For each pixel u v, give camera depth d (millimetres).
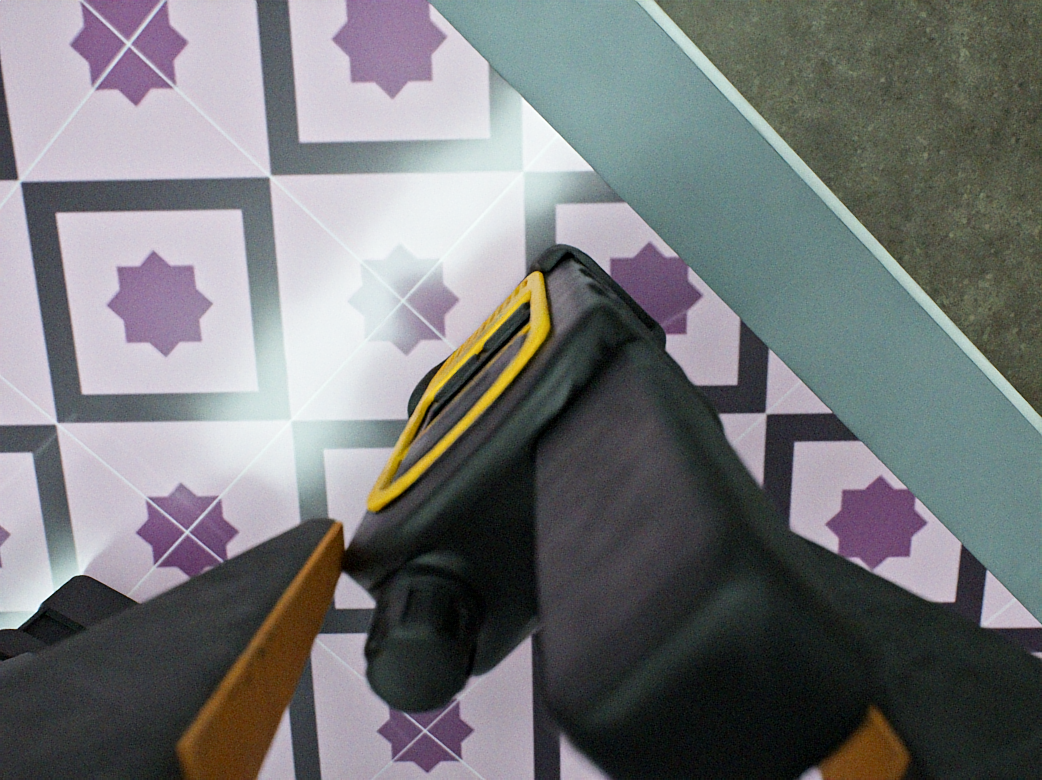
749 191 225
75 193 227
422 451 125
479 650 120
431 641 100
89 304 234
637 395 88
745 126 221
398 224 228
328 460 244
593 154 224
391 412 240
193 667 84
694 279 230
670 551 54
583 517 73
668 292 231
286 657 99
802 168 226
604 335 112
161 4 216
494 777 268
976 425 240
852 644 51
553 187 225
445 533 113
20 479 246
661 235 228
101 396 240
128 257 231
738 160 223
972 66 947
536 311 136
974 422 239
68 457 245
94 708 76
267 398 240
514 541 113
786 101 958
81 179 226
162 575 253
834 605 53
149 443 243
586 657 53
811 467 243
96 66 219
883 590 102
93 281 232
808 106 959
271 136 223
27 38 218
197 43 218
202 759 75
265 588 103
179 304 234
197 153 224
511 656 258
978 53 943
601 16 216
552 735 264
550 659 57
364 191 226
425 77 219
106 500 248
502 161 224
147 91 221
